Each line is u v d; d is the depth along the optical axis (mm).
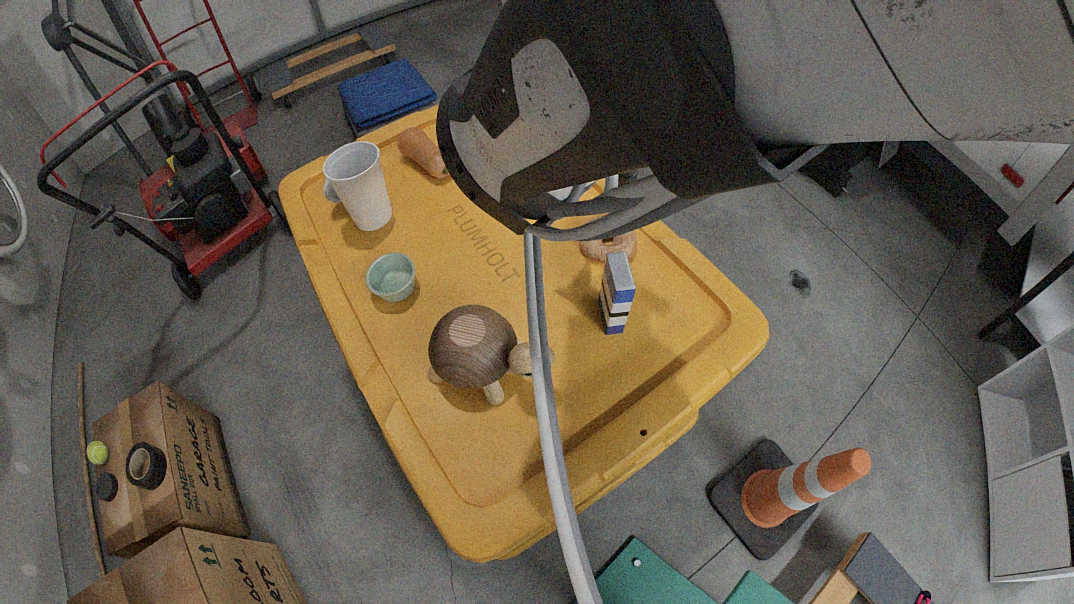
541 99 117
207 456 1018
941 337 1322
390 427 511
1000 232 1162
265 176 1767
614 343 587
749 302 600
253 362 1320
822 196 1717
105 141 2051
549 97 112
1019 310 1117
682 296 625
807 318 1387
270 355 1335
